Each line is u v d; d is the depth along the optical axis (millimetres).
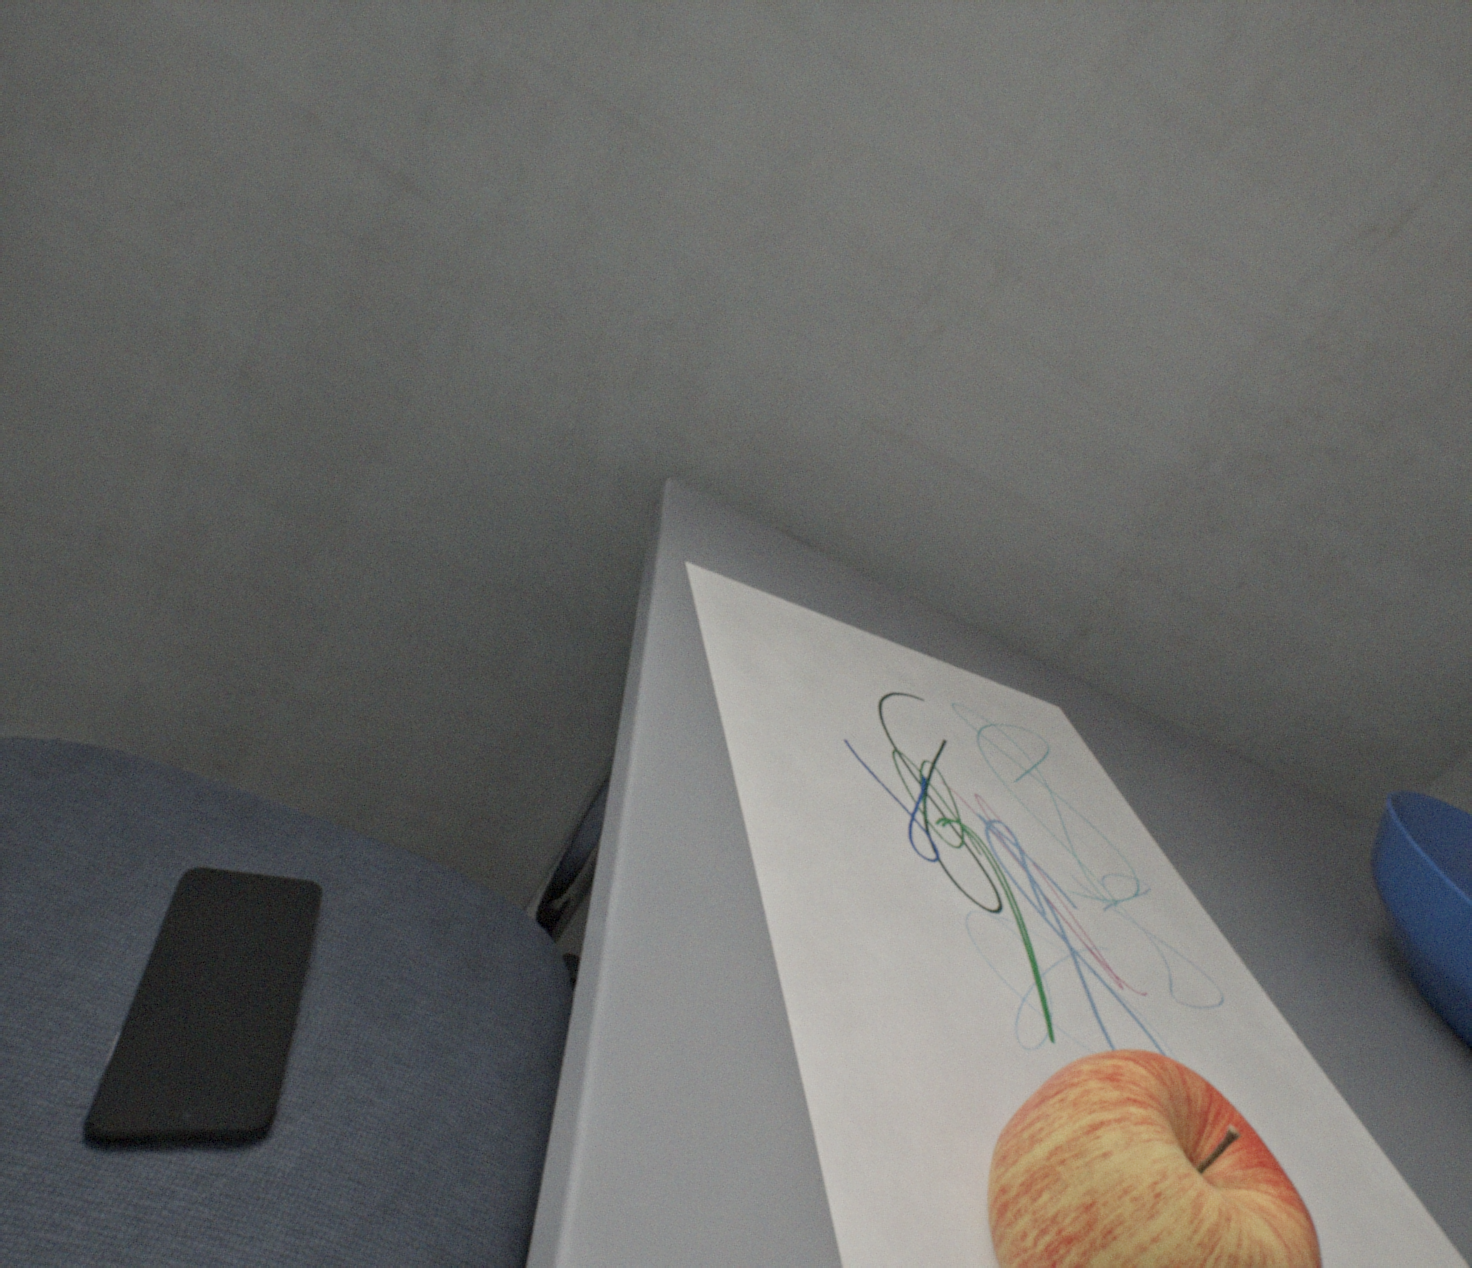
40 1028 513
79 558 808
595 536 815
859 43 662
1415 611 883
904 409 775
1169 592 864
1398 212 729
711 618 544
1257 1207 281
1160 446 800
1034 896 480
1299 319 759
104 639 842
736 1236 269
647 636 496
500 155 683
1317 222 728
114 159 681
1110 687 909
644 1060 295
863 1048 343
